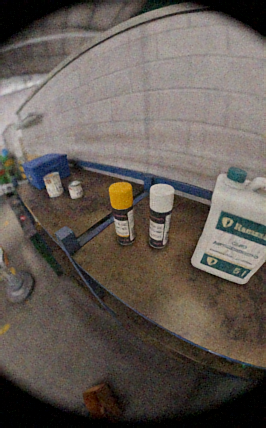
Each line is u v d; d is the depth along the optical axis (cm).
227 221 25.5
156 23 28.2
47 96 95.3
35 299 151.0
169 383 74.7
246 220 22.8
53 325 125.7
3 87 762.5
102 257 43.1
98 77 60.0
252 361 13.8
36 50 479.6
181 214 59.0
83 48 49.4
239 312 24.9
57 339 111.7
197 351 42.1
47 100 98.3
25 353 85.4
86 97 72.9
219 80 33.8
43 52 533.3
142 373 86.8
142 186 81.2
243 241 25.1
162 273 37.7
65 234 40.5
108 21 336.0
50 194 75.9
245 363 14.9
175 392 64.9
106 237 50.2
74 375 79.0
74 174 105.0
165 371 86.9
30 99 117.4
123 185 38.3
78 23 319.3
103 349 109.3
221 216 25.8
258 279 30.9
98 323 135.3
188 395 59.4
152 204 36.9
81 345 110.6
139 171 79.1
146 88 51.5
